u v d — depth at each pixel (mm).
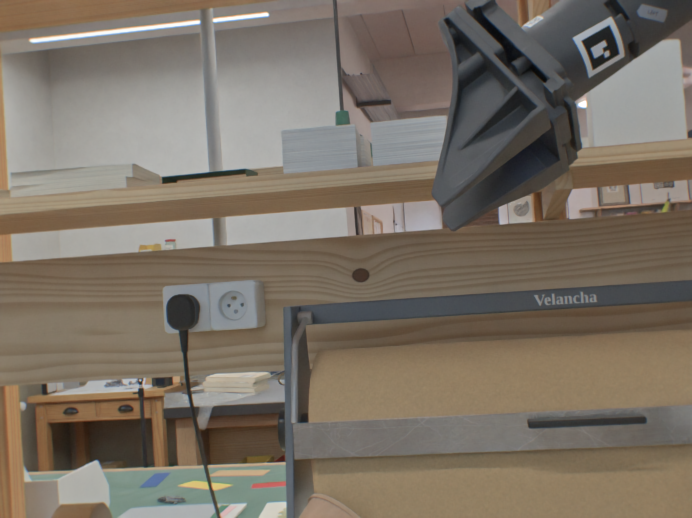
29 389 5655
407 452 965
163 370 1262
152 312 1266
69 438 6139
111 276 1276
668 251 1166
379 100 6773
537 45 520
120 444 6099
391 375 1007
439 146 988
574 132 532
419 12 6652
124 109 6144
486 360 1004
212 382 3494
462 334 1203
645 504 939
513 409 964
